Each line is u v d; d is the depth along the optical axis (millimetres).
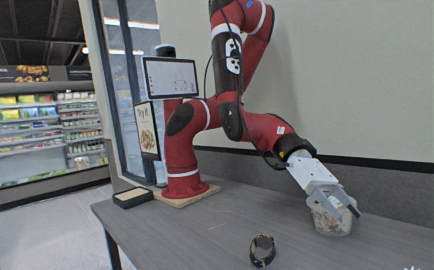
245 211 804
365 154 725
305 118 862
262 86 990
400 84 629
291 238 614
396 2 606
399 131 648
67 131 4852
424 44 578
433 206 617
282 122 674
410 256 495
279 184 1006
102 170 4517
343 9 703
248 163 1133
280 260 534
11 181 3989
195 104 918
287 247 578
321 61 781
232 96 642
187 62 1014
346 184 784
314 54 795
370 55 670
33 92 4045
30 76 4131
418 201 640
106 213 943
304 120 866
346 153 769
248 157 1125
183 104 919
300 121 880
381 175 699
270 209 796
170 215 848
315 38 783
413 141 628
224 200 924
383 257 502
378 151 696
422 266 464
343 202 526
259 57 874
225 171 1284
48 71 4282
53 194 4037
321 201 495
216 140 1304
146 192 1042
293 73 868
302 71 839
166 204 959
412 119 622
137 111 1536
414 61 598
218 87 667
